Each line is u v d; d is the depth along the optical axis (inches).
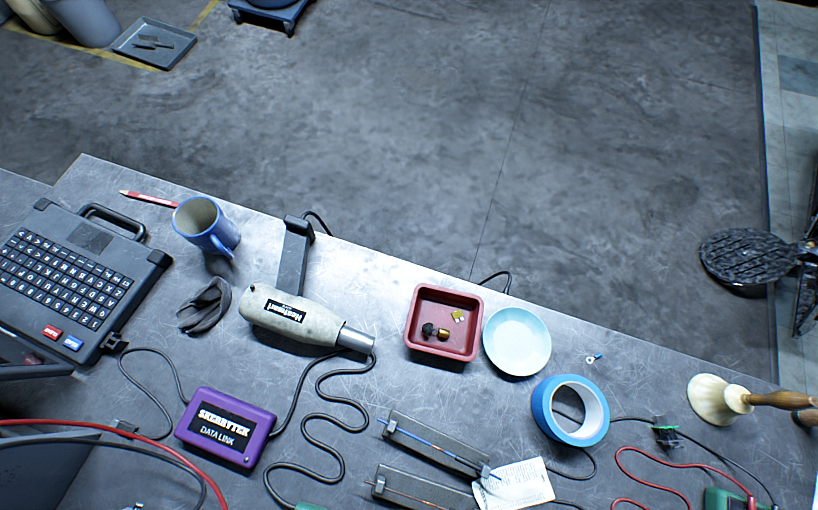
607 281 63.74
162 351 24.38
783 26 90.54
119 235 26.48
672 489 21.34
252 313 23.00
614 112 79.04
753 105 80.12
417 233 67.14
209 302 25.65
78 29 80.99
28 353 21.61
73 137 75.34
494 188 71.13
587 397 22.48
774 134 76.96
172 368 23.79
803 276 59.52
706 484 21.57
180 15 90.58
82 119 77.24
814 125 78.01
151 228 28.00
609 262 65.12
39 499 19.57
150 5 92.00
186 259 27.01
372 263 26.99
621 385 23.73
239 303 23.25
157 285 26.20
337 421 22.53
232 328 25.02
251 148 74.54
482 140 75.77
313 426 22.65
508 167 73.12
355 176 72.01
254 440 21.28
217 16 90.53
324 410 23.02
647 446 22.34
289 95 80.33
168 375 23.78
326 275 26.59
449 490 20.96
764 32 89.61
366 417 22.63
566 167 73.22
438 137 76.00
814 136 76.82
